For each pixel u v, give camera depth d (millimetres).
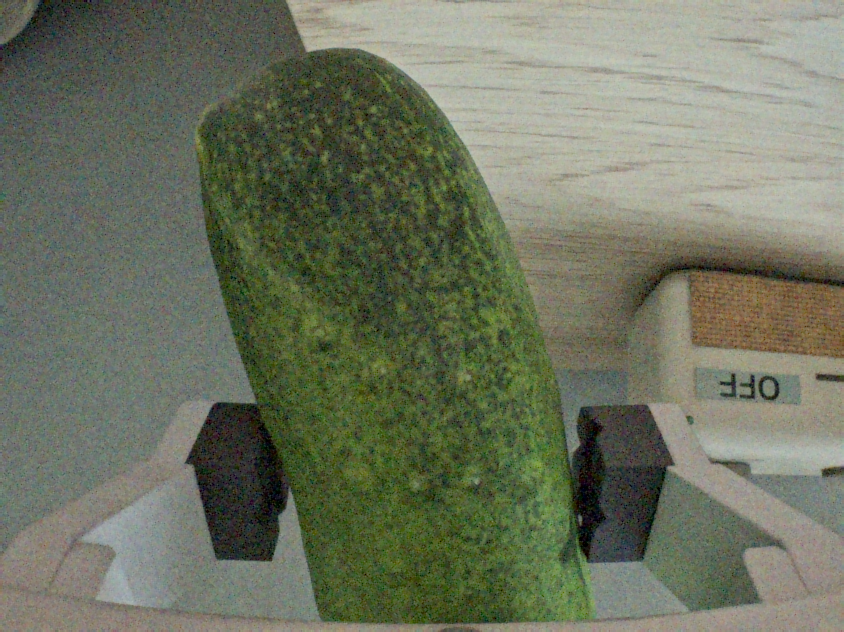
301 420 80
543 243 295
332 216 74
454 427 76
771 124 198
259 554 92
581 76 193
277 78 77
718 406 263
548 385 85
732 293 280
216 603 448
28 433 518
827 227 250
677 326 280
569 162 235
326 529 84
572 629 52
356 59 80
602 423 93
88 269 570
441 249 76
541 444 82
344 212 74
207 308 537
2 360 549
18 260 587
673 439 88
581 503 100
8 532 488
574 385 473
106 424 512
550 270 319
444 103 213
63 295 564
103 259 571
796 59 169
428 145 78
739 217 253
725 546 76
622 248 290
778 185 229
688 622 51
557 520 84
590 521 91
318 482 82
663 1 160
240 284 81
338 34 187
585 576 91
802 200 235
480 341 77
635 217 265
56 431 516
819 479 420
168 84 640
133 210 586
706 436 263
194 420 93
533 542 81
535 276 327
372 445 77
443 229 76
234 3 672
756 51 170
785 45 165
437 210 76
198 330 531
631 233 277
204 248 559
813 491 418
